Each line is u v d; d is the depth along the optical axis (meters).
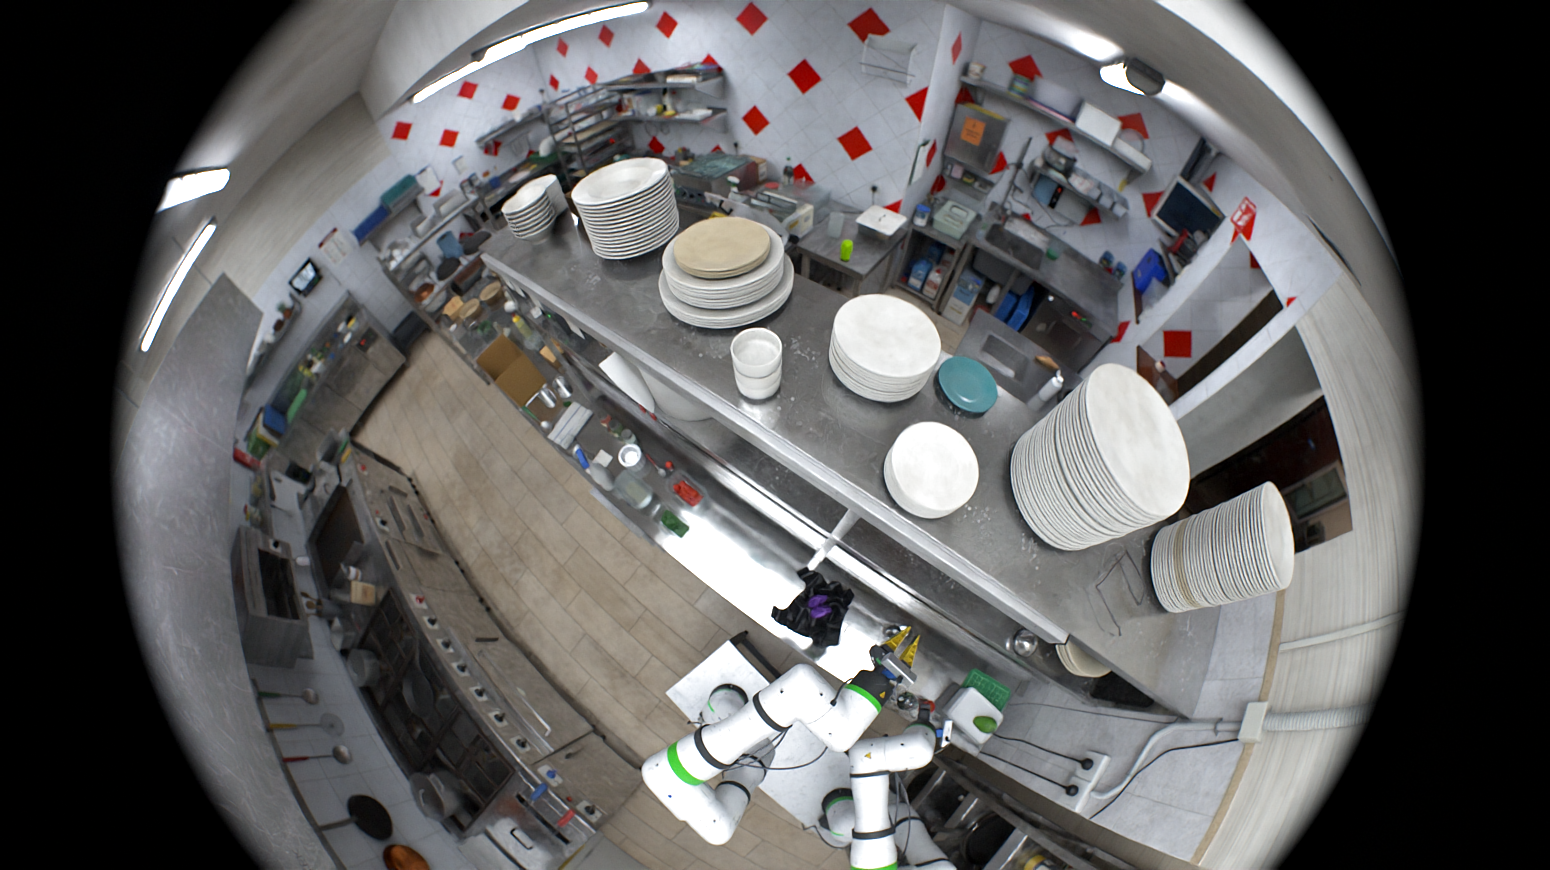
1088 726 0.717
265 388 1.623
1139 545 0.573
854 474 0.659
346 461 1.582
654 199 0.775
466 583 1.985
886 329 0.683
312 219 1.394
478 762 0.987
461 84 1.847
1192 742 0.331
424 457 2.576
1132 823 0.316
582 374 1.774
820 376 0.743
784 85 1.823
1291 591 0.254
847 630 1.290
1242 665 0.316
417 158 2.073
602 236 0.813
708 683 1.293
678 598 2.164
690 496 1.489
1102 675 0.693
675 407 1.077
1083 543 0.516
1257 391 0.622
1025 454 0.596
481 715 1.083
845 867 1.397
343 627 1.068
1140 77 0.290
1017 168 1.929
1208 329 1.109
